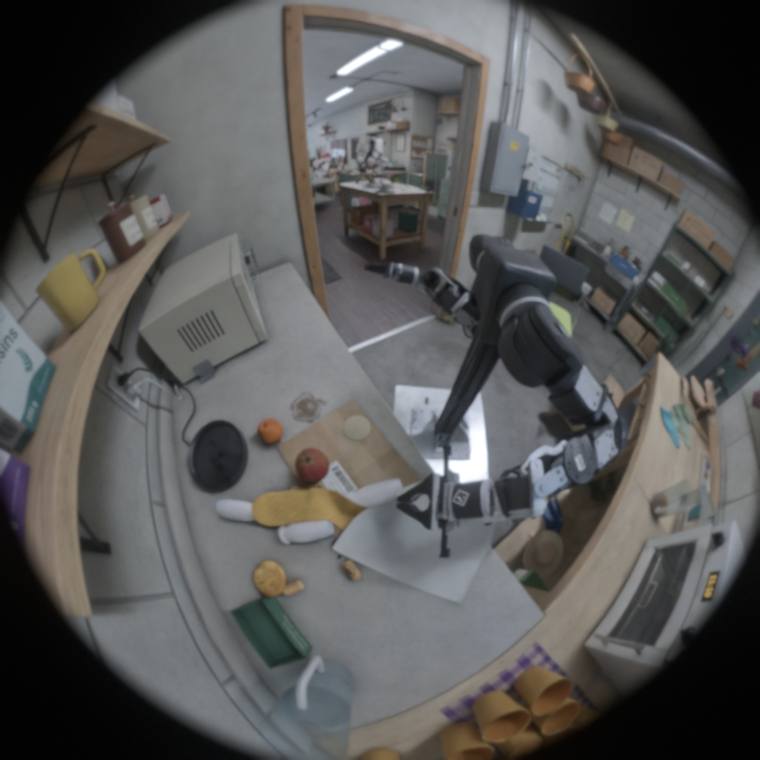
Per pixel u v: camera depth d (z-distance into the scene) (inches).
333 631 10.00
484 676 6.66
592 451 9.16
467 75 19.88
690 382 35.37
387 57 40.46
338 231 135.22
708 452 14.13
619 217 61.94
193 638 5.14
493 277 13.81
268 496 15.46
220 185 21.70
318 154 232.94
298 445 19.12
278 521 14.74
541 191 54.67
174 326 16.96
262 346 25.97
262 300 31.52
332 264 105.72
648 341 68.40
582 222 83.75
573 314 93.10
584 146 41.42
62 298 3.34
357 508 15.10
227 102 11.68
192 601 7.91
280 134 20.31
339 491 17.03
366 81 71.88
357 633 10.04
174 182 16.46
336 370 24.10
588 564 11.48
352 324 79.72
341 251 114.82
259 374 23.58
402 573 13.31
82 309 4.77
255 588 11.39
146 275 19.66
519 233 68.43
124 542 5.93
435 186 150.23
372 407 21.76
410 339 76.11
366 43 27.93
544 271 12.53
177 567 9.15
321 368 24.21
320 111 143.89
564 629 7.97
